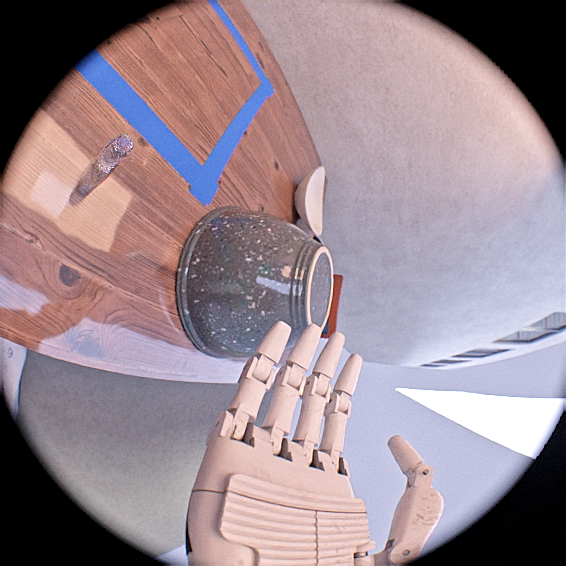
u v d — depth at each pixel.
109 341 0.181
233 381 0.392
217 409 1.548
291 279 0.263
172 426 1.125
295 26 0.308
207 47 0.205
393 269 1.534
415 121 0.520
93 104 0.109
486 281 1.249
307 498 0.059
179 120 0.222
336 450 0.103
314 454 0.094
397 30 0.238
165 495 0.923
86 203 0.144
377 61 0.366
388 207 0.977
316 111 0.610
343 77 0.457
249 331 0.269
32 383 0.389
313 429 0.106
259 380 0.114
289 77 0.495
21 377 0.341
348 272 1.775
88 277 0.158
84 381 0.650
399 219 1.030
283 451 0.086
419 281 1.590
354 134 0.663
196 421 1.330
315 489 0.067
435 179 0.715
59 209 0.118
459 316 2.070
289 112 0.500
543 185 0.393
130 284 0.206
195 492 0.051
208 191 0.300
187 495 1.114
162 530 0.748
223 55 0.242
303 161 0.612
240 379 0.111
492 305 1.565
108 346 0.180
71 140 0.106
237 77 0.294
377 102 0.509
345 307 2.711
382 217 1.059
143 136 0.183
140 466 0.827
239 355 0.310
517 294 1.217
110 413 0.748
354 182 0.895
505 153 0.422
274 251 0.267
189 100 0.224
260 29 0.325
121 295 0.196
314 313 0.305
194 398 1.328
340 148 0.743
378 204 0.980
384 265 1.517
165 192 0.233
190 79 0.209
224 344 0.285
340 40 0.331
